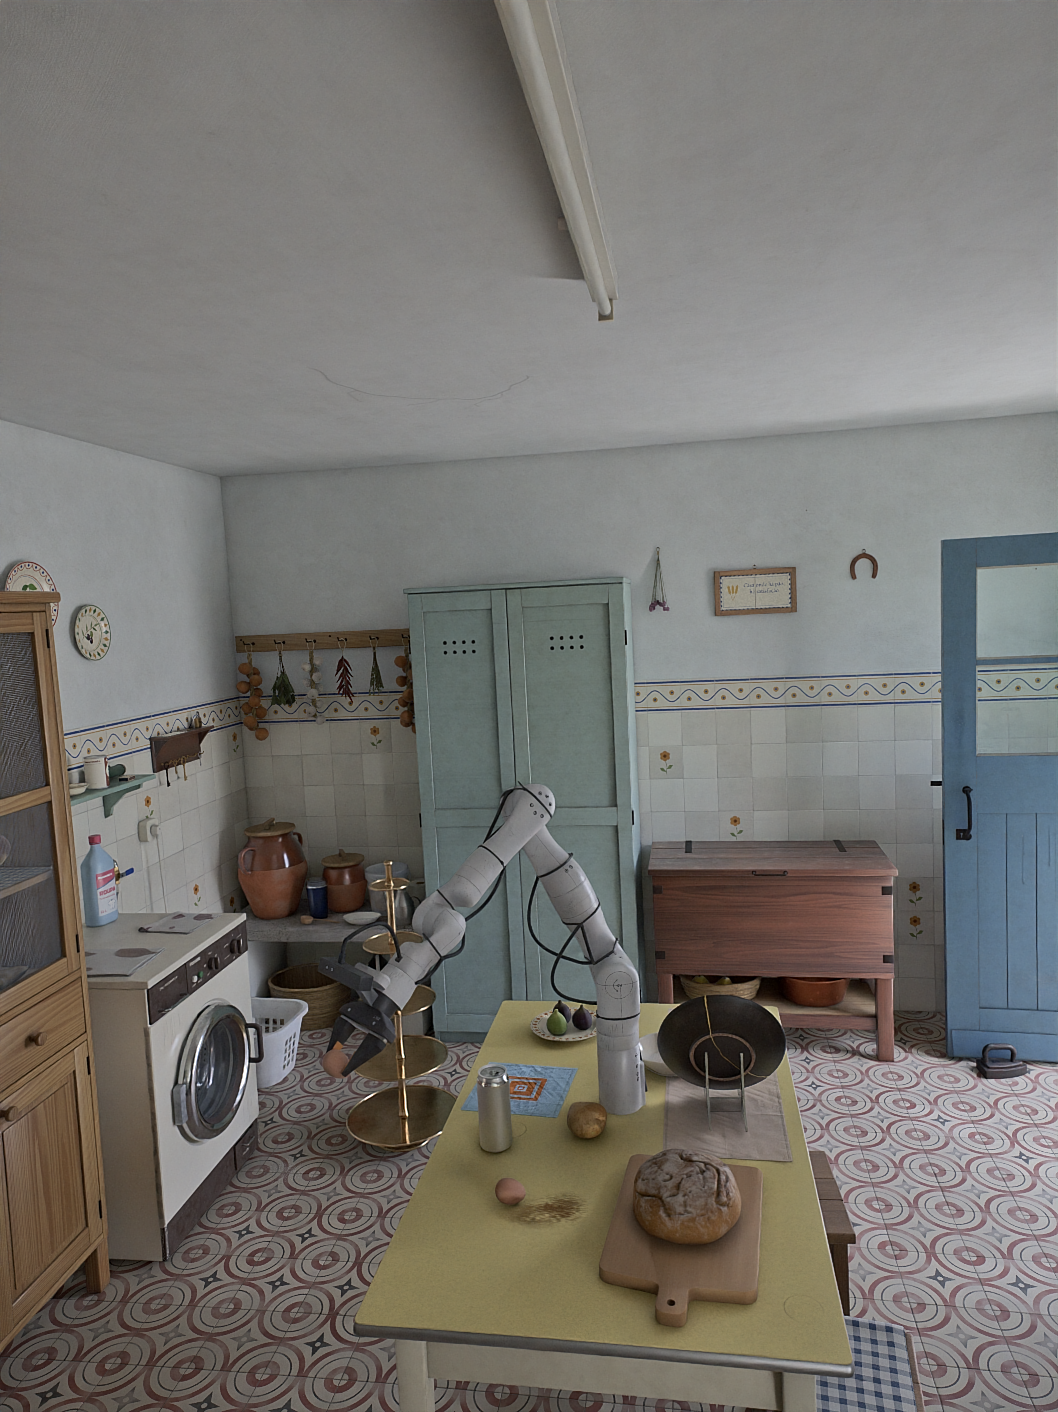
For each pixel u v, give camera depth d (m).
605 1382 1.511
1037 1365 2.324
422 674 3.941
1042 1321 2.456
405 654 4.336
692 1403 2.249
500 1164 1.892
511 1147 1.949
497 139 1.395
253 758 4.601
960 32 1.201
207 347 2.367
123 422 3.193
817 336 2.540
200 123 1.318
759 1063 2.024
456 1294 1.547
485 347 2.475
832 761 4.167
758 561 4.130
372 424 3.399
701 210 1.682
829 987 3.867
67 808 2.608
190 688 4.154
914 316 2.409
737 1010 1.985
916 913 4.180
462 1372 1.549
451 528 4.330
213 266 1.836
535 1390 2.304
